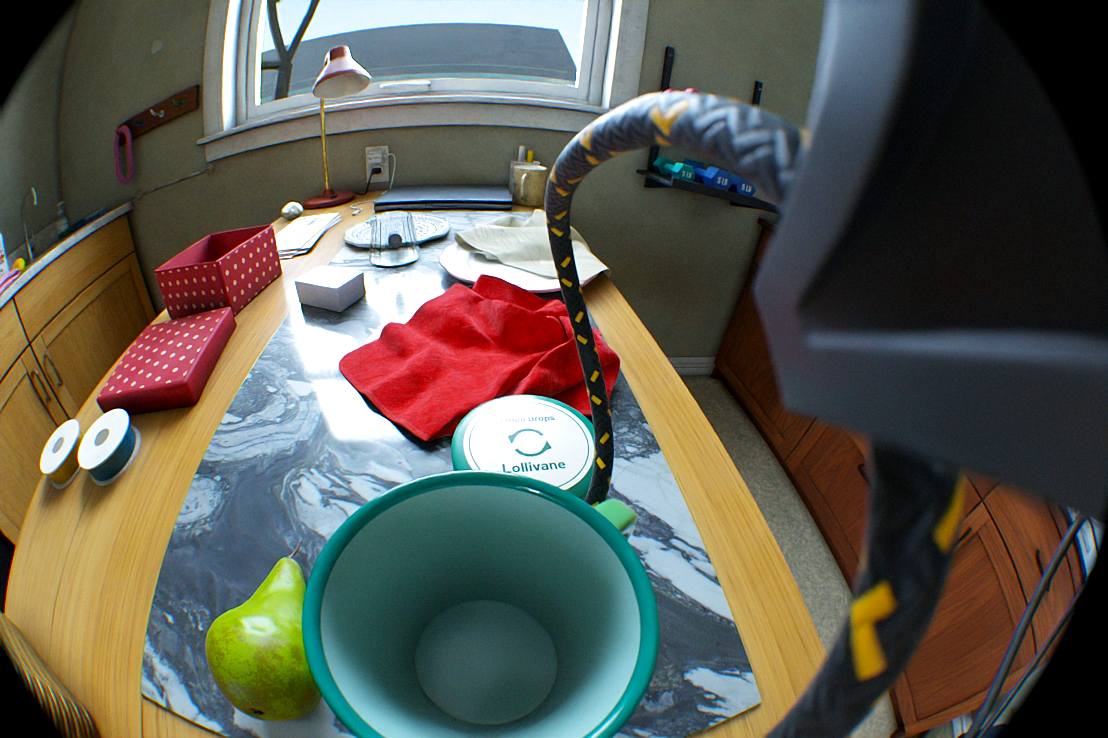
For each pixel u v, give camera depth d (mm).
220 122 678
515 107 868
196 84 558
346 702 53
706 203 1130
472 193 828
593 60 851
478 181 1011
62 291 444
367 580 98
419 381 294
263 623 100
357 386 290
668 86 843
